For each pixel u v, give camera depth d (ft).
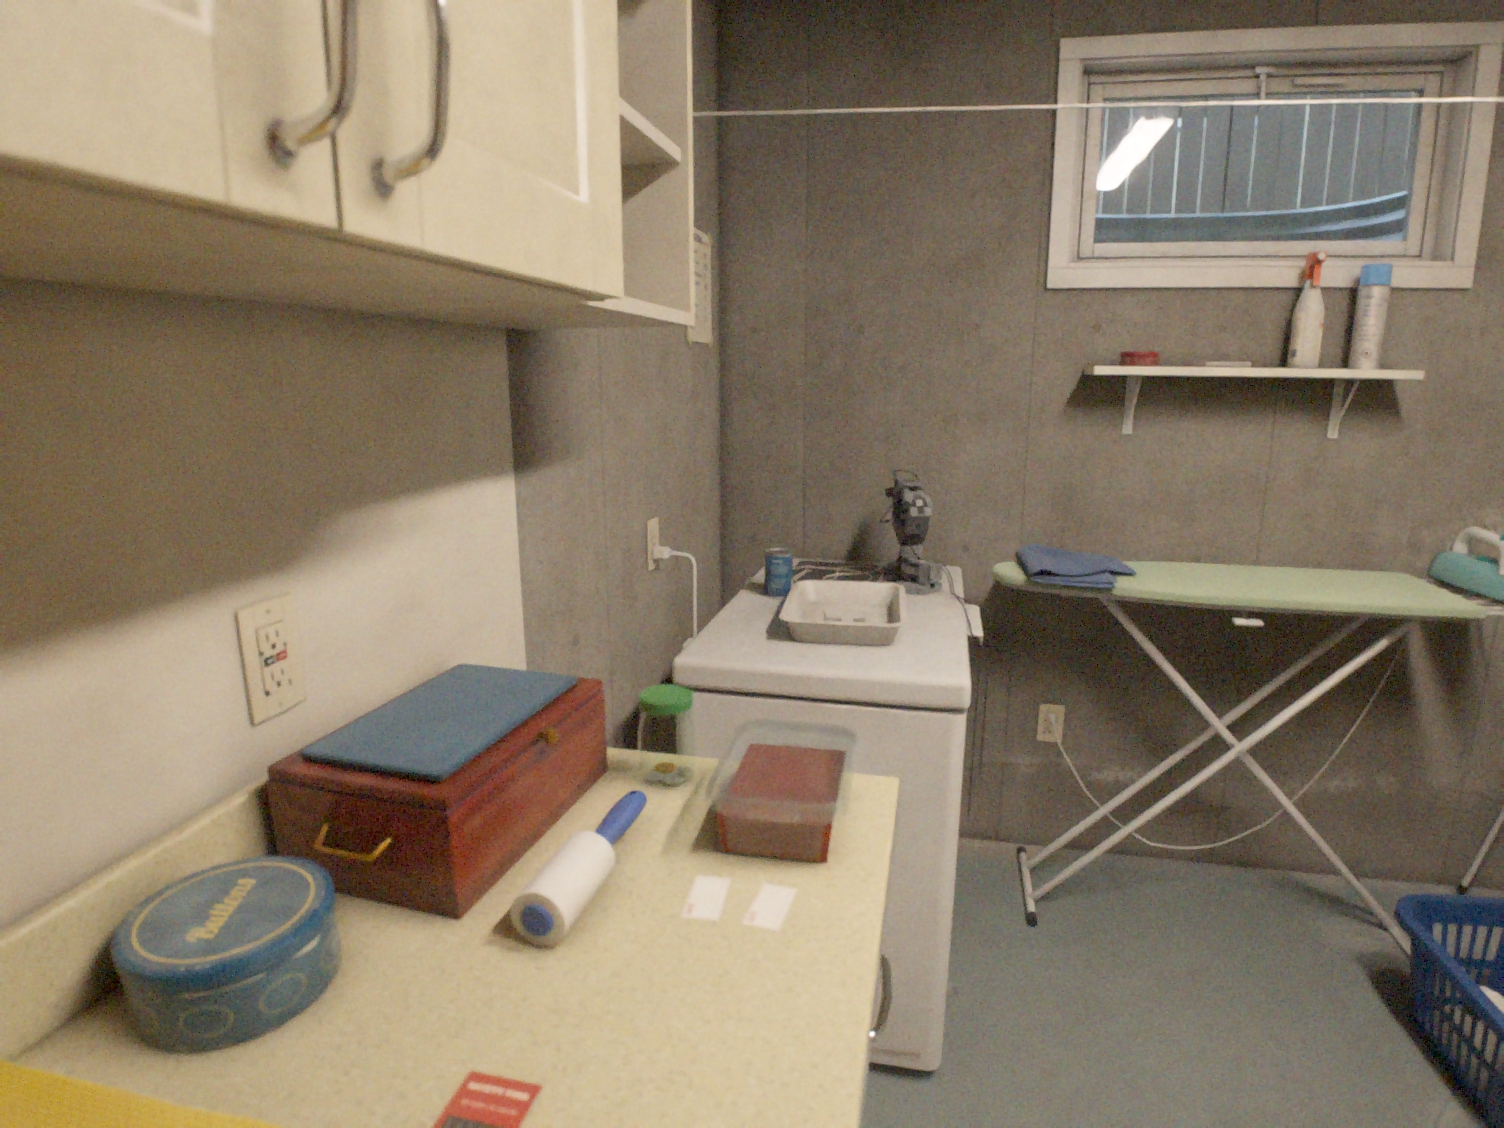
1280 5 6.086
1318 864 7.419
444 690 2.958
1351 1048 5.412
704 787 3.128
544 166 2.100
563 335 4.518
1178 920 6.830
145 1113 1.431
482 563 3.827
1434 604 5.640
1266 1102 5.016
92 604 2.011
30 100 0.872
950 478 7.435
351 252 1.564
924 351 7.249
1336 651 7.000
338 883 2.444
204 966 1.810
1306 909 6.925
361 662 3.031
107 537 2.042
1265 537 6.940
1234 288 6.590
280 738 2.653
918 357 7.272
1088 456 7.128
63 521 1.928
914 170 6.947
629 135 3.278
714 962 2.176
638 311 3.186
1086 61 6.476
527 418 4.174
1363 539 6.765
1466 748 6.917
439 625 3.512
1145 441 6.997
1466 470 6.476
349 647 2.963
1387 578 6.404
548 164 2.117
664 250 3.802
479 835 2.414
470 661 3.765
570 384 4.637
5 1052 1.758
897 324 7.251
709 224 7.127
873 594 6.121
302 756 2.462
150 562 2.166
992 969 6.290
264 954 1.865
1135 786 7.132
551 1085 1.778
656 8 3.577
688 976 2.123
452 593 3.597
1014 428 7.218
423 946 2.225
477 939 2.258
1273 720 6.297
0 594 1.793
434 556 3.452
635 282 3.865
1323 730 7.163
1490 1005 4.640
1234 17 6.175
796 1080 1.796
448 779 2.364
